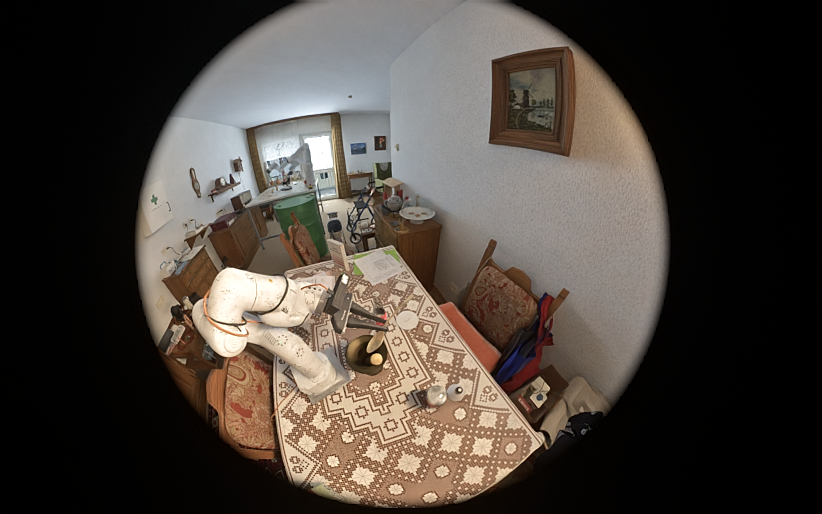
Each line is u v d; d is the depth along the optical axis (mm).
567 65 221
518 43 339
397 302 801
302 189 2613
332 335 635
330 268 1020
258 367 426
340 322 403
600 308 393
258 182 3519
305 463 193
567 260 540
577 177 427
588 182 391
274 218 3885
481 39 471
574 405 316
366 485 166
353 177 4631
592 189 383
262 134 3133
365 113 4047
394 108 1647
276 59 780
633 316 243
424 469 219
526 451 197
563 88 303
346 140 4284
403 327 668
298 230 1185
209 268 1255
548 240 617
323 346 586
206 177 1526
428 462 240
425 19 583
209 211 1639
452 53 683
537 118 475
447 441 295
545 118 444
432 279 1730
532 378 532
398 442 303
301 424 310
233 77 705
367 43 906
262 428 244
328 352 554
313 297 399
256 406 294
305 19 412
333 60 1123
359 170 4909
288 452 208
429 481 181
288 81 1319
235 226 1890
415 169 1608
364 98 2681
